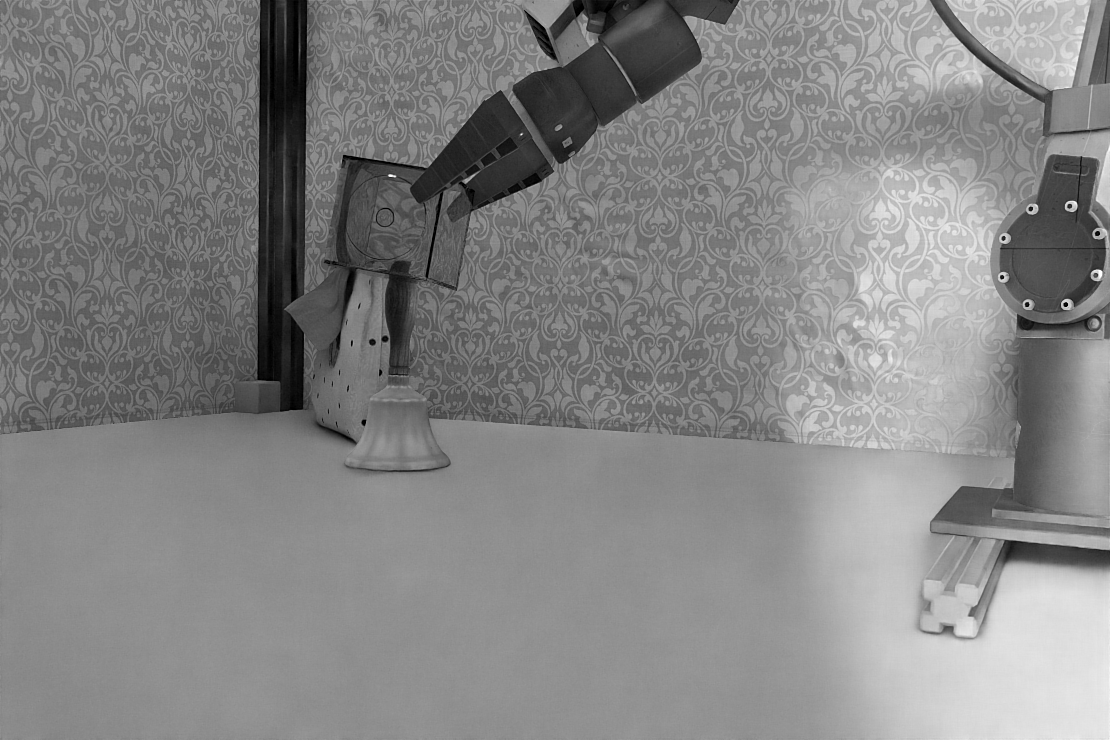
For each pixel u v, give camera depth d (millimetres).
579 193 1165
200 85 1218
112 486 722
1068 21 953
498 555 535
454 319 1239
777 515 663
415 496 707
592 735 305
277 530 586
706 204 1103
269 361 1316
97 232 1101
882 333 1031
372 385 954
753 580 494
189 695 331
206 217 1234
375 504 673
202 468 814
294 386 1325
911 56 1011
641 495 729
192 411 1226
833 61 1043
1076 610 452
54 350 1060
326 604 438
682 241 1116
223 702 325
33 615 414
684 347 1118
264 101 1299
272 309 1316
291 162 1300
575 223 1168
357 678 349
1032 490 525
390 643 388
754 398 1088
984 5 982
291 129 1298
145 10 1145
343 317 1027
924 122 1008
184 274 1208
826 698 340
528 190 1192
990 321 988
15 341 1022
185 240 1207
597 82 748
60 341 1066
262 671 354
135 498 678
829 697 341
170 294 1191
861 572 514
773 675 361
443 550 544
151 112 1157
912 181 1014
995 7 978
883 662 377
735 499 720
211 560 512
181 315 1206
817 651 388
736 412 1096
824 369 1056
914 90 1011
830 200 1048
